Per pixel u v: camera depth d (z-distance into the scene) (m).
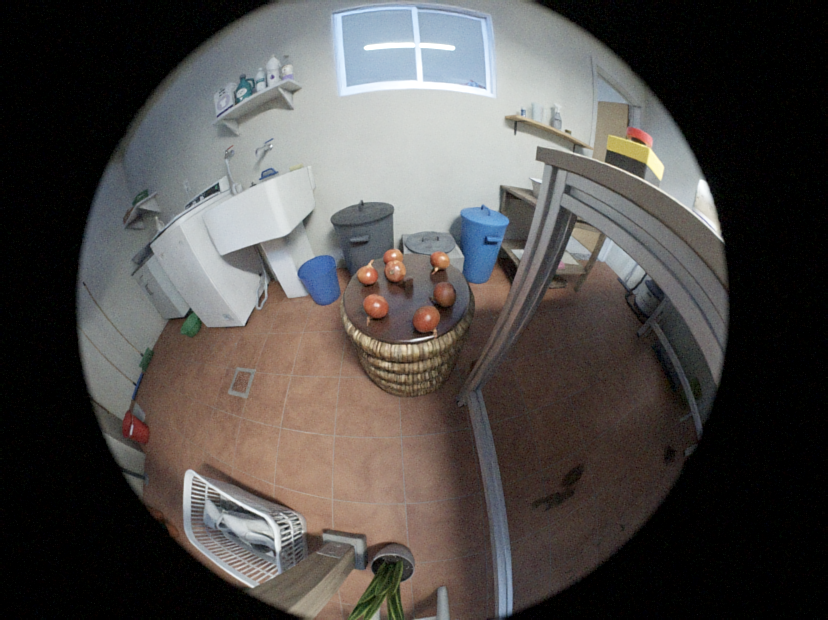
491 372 0.494
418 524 0.409
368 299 0.514
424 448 0.649
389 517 0.436
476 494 0.477
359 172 1.053
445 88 0.661
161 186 0.585
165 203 0.721
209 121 0.467
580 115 0.554
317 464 0.590
